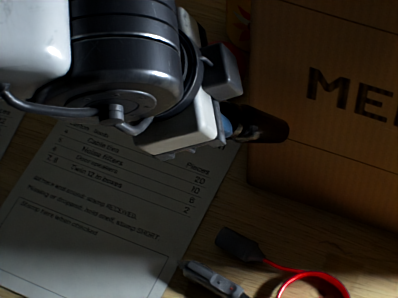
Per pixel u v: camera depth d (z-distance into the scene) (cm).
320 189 91.5
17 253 92.2
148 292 89.2
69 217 94.7
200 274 88.2
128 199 95.9
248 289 89.3
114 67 47.2
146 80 48.1
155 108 52.8
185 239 92.8
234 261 91.3
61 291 89.5
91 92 48.6
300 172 90.4
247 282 89.8
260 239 92.7
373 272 90.0
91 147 100.1
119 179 97.5
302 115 82.4
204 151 99.4
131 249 92.2
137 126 53.2
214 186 96.6
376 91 75.2
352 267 90.5
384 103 76.0
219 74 59.8
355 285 89.2
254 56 78.5
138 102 50.8
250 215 94.5
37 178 97.8
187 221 94.1
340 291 88.6
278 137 77.4
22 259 91.8
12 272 90.9
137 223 94.1
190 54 58.2
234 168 98.1
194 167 98.1
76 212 95.0
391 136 79.4
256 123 73.7
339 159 85.7
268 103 83.2
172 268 90.8
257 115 74.0
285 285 88.1
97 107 50.6
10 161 99.4
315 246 92.1
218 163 98.4
